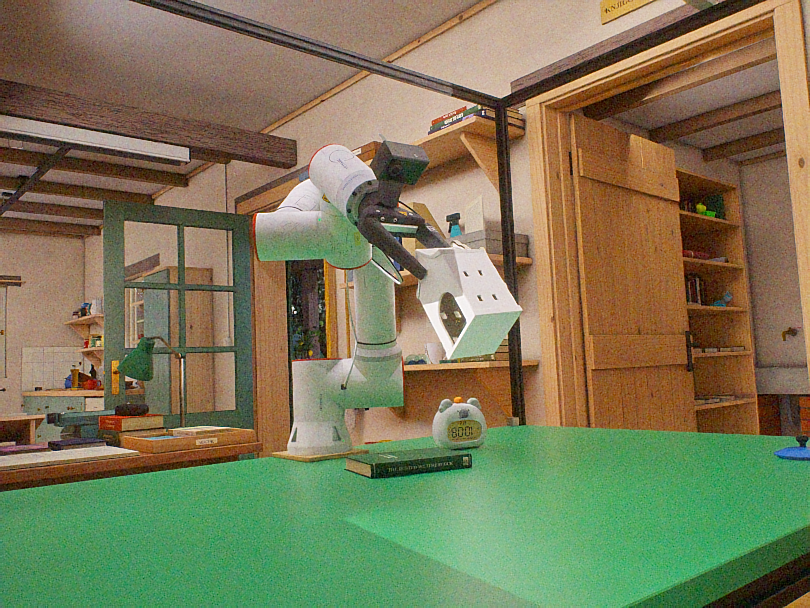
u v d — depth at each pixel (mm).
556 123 2904
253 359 4751
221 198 5135
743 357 4199
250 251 4819
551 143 2867
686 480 1074
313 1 3070
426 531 815
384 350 1557
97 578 681
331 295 3973
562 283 2820
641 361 3083
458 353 821
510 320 807
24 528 934
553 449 1526
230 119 4438
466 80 3212
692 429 3375
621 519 832
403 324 3508
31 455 2031
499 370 2847
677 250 3456
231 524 901
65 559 760
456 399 1620
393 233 975
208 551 767
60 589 650
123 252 4239
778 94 3810
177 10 1563
